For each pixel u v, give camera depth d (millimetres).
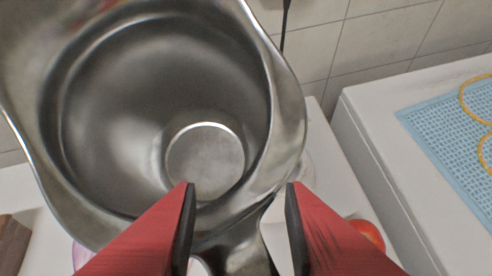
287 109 126
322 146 572
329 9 623
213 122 256
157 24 157
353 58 749
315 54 706
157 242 85
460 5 709
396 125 591
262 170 122
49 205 120
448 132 579
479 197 520
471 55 864
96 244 117
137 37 168
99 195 178
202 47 192
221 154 252
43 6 125
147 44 180
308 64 725
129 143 228
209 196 246
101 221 121
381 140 576
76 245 435
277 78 128
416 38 754
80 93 165
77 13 131
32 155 123
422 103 610
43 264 479
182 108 247
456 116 596
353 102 618
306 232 88
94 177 184
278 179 117
